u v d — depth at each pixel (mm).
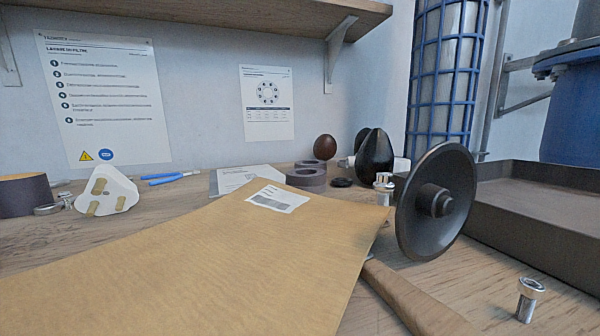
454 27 345
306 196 272
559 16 907
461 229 164
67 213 257
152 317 107
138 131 476
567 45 388
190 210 260
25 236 202
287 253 154
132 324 102
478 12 336
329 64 584
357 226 178
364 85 649
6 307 107
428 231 161
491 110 817
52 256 169
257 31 515
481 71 809
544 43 908
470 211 165
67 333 93
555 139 444
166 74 473
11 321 97
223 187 345
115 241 183
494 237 162
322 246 154
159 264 151
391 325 105
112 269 145
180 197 309
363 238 157
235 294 122
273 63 546
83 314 105
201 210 247
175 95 487
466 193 163
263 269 141
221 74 510
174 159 514
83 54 417
